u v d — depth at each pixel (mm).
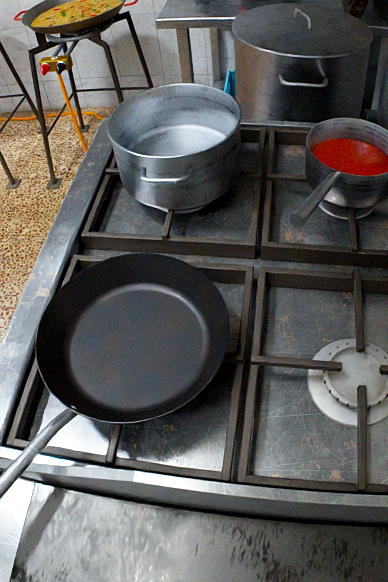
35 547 540
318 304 773
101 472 528
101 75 2548
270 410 674
